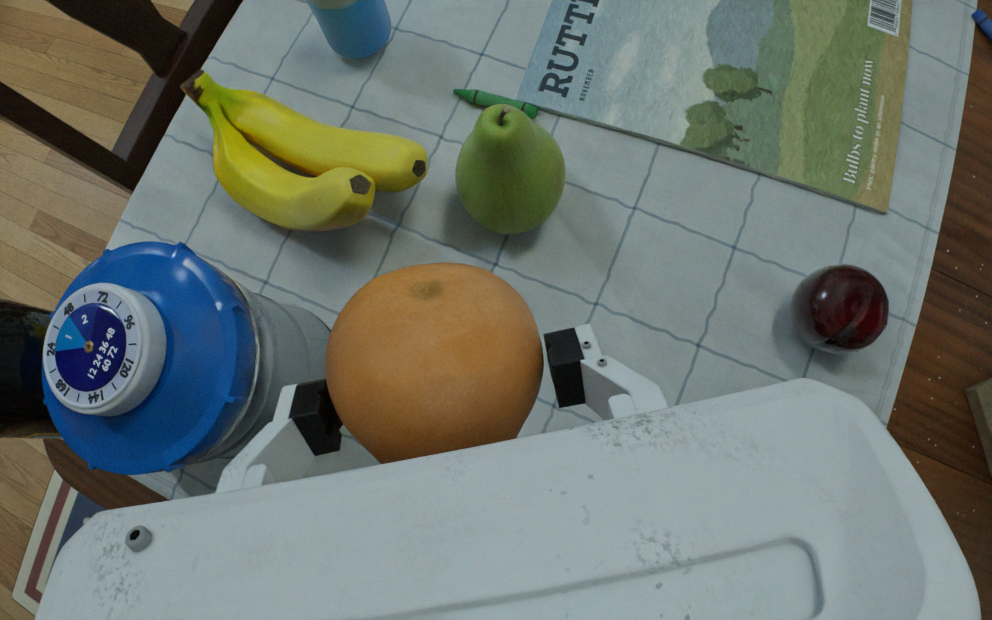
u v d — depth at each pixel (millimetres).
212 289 236
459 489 122
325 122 412
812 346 343
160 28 706
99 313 209
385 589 108
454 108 406
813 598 92
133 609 112
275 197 360
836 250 371
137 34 677
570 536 109
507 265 385
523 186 322
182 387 224
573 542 108
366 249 393
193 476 377
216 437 236
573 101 394
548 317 377
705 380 364
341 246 394
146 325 210
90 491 381
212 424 227
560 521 112
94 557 125
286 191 356
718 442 119
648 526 107
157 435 224
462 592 104
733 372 363
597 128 396
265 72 423
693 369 365
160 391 221
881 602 83
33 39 1383
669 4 402
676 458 118
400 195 398
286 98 418
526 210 337
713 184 384
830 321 318
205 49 781
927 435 348
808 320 328
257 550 119
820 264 370
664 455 119
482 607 104
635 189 387
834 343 323
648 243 381
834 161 375
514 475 123
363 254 393
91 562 124
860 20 391
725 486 110
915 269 365
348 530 119
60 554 127
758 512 105
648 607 98
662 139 385
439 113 406
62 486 1162
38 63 1365
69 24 1378
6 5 1421
